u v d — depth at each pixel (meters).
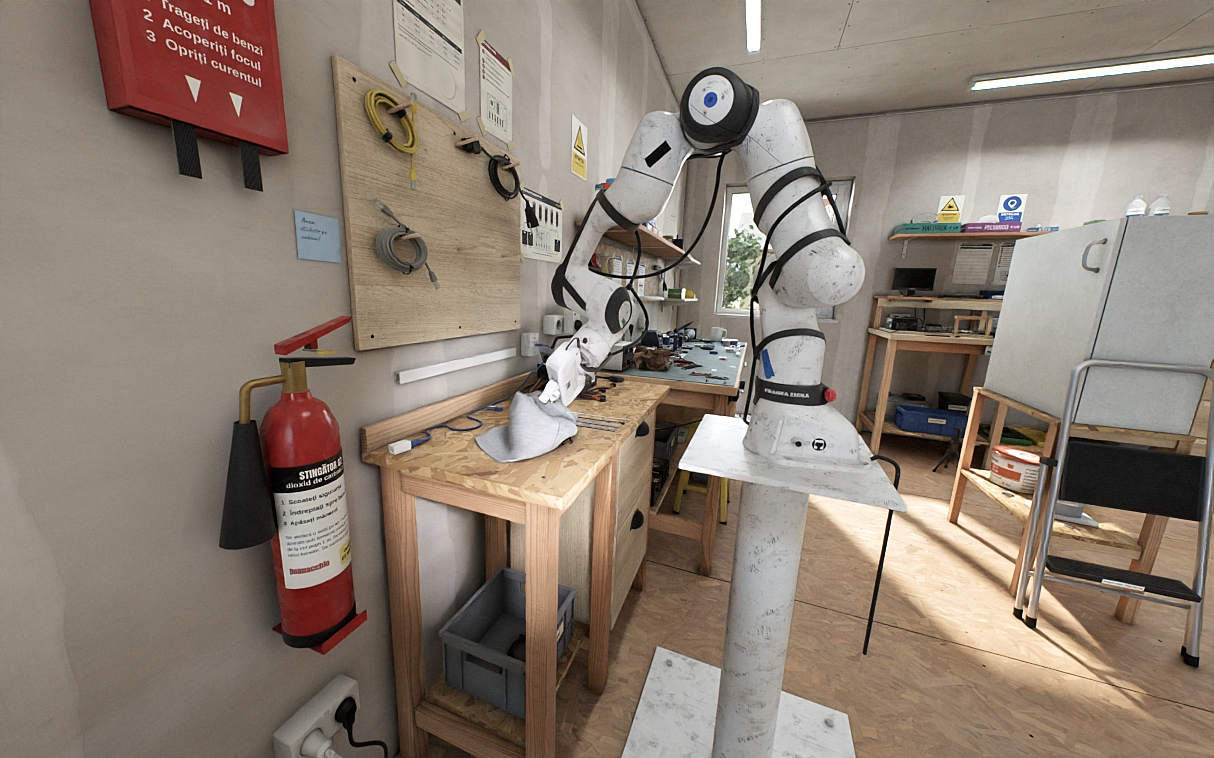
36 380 0.440
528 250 1.336
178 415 0.553
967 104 2.988
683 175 3.619
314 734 0.732
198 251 0.556
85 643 0.493
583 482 0.741
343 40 0.710
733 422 0.980
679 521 1.702
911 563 1.803
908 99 2.957
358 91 0.728
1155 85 2.647
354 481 0.818
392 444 0.810
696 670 1.242
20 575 0.443
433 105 0.910
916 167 3.152
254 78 0.557
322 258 0.712
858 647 1.358
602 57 1.738
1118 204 2.795
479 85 1.043
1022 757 1.044
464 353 1.093
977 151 3.010
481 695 0.954
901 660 1.314
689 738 1.051
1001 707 1.172
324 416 0.634
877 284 3.367
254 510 0.570
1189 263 1.304
